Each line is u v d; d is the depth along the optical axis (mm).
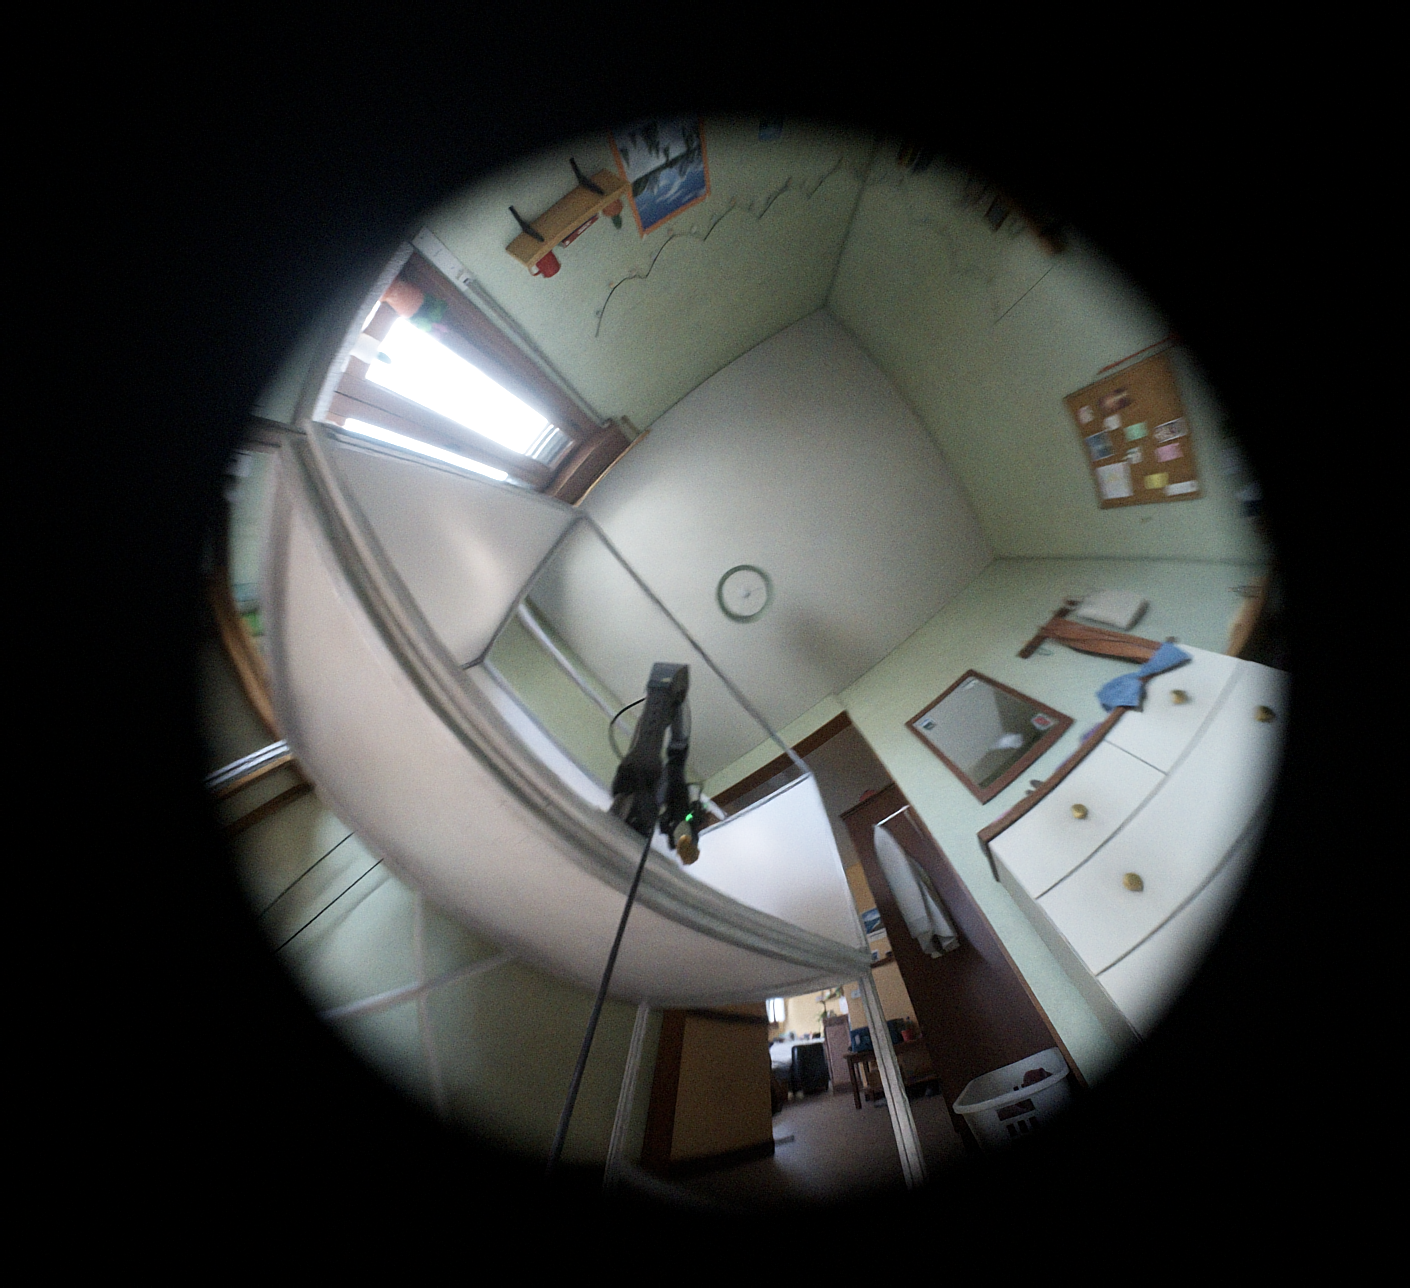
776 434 1713
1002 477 1346
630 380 1154
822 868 737
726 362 1472
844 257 814
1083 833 315
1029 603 1327
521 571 786
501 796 183
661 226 414
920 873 1204
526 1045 378
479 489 403
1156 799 222
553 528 748
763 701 2421
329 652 172
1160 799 215
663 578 2082
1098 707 662
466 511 416
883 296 922
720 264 686
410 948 355
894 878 994
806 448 1746
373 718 203
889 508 1878
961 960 757
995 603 1604
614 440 1464
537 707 1584
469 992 395
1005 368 780
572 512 736
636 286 629
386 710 197
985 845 489
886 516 1901
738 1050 802
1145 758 279
